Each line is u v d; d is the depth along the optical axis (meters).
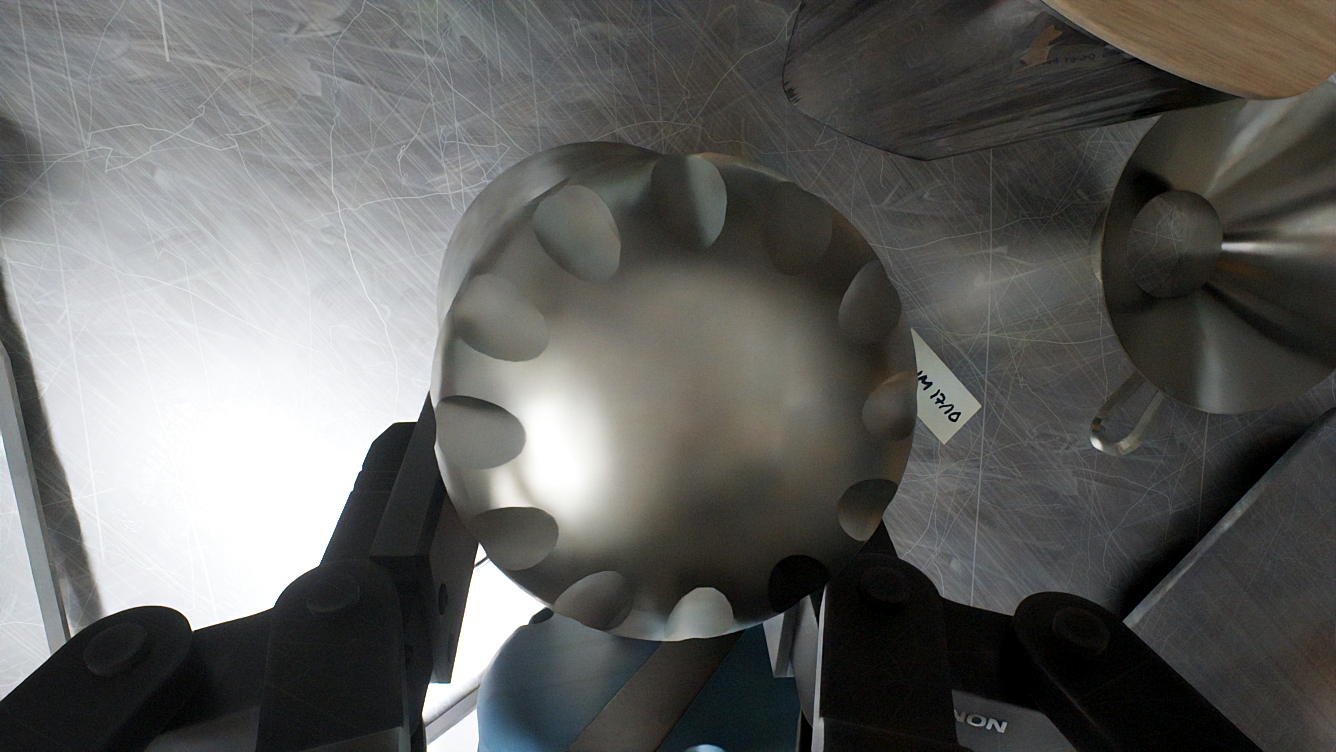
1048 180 0.338
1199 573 0.358
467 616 0.331
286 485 0.312
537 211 0.062
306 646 0.074
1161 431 0.365
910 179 0.329
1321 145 0.299
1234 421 0.369
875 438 0.064
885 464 0.066
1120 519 0.369
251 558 0.315
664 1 0.304
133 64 0.282
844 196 0.326
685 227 0.060
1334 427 0.357
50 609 0.295
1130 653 0.076
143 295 0.294
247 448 0.308
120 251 0.291
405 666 0.082
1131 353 0.293
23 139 0.281
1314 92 0.287
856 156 0.324
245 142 0.291
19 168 0.282
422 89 0.297
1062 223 0.342
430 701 0.335
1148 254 0.350
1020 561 0.365
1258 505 0.357
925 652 0.076
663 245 0.059
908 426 0.068
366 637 0.075
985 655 0.082
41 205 0.285
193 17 0.282
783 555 0.064
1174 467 0.369
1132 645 0.077
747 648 0.161
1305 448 0.356
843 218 0.066
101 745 0.065
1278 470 0.357
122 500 0.304
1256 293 0.322
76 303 0.291
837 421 0.063
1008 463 0.356
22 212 0.284
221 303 0.299
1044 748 0.078
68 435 0.298
